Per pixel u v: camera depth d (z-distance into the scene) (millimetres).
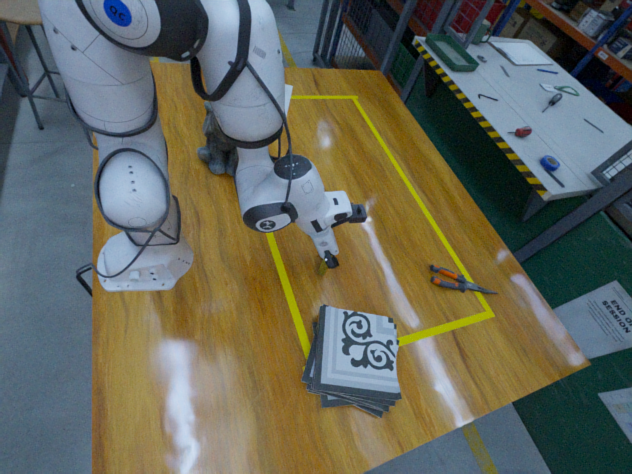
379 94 1570
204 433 670
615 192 1085
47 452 1137
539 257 1373
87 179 1784
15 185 1668
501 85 1468
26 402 1199
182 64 1350
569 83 1667
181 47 341
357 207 769
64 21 354
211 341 773
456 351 902
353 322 820
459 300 1001
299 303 877
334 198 721
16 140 1821
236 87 406
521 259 1437
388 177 1246
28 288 1414
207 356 753
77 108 446
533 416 1513
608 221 1128
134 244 696
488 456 1454
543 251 1353
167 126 1133
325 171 1186
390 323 842
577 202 1207
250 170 664
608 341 1179
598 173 1168
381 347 800
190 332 773
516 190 1423
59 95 2081
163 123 1137
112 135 474
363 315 837
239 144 502
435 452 1415
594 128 1437
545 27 2809
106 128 460
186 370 727
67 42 369
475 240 1162
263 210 618
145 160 544
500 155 1470
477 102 1325
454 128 1690
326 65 3035
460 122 1649
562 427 1391
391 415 771
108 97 424
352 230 1060
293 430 709
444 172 1342
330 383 726
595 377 1240
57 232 1581
